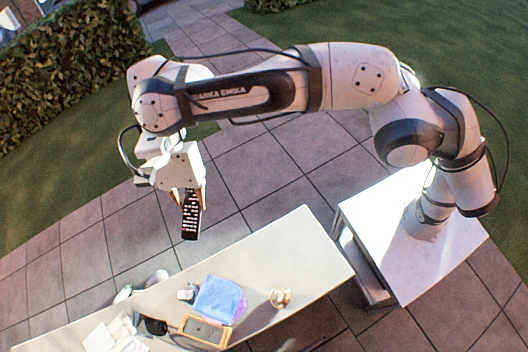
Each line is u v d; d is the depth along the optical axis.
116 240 1.465
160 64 0.414
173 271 1.307
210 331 0.600
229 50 2.596
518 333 0.749
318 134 1.711
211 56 0.394
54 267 1.395
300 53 0.326
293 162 1.608
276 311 0.638
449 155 0.408
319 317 1.072
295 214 0.799
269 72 0.307
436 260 0.708
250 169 1.627
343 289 1.129
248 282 0.697
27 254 1.482
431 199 0.624
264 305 0.652
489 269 0.996
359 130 1.679
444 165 0.445
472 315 0.895
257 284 0.690
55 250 1.475
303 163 1.592
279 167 1.602
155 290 0.713
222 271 0.726
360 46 0.319
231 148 1.754
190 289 0.694
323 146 1.645
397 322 0.984
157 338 0.624
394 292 0.684
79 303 1.233
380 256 0.759
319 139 1.684
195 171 0.535
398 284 0.695
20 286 1.322
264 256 0.735
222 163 1.690
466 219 0.760
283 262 0.716
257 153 1.693
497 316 0.844
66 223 1.601
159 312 0.671
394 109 0.353
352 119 1.747
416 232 0.749
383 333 0.969
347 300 1.095
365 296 0.980
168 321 0.652
